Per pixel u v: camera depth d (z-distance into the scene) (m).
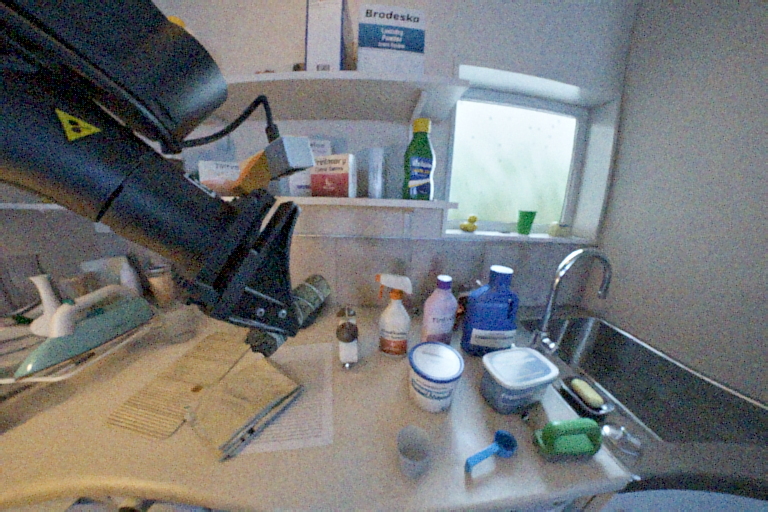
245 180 0.152
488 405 0.416
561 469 0.278
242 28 0.579
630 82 0.610
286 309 0.174
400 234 0.787
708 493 0.271
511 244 0.796
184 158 0.690
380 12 0.452
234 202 0.155
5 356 0.336
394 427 0.371
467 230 0.810
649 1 0.539
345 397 0.434
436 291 0.548
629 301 0.665
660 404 0.498
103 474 0.235
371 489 0.270
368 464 0.306
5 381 0.302
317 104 0.563
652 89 0.547
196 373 0.451
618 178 0.707
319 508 0.242
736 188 0.401
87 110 0.073
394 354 0.557
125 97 0.070
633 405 0.571
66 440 0.268
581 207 0.854
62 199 0.074
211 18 0.562
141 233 0.099
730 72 0.414
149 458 0.263
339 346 0.483
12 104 0.059
